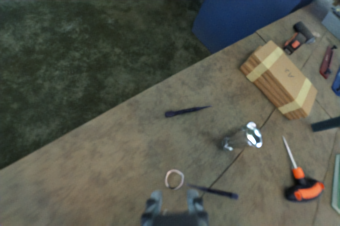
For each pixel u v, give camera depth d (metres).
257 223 0.245
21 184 0.180
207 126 0.309
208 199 0.243
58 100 0.930
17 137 0.766
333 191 0.322
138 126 0.269
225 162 0.284
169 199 0.227
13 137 0.761
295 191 0.271
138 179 0.229
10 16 1.083
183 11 1.763
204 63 0.385
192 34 1.615
